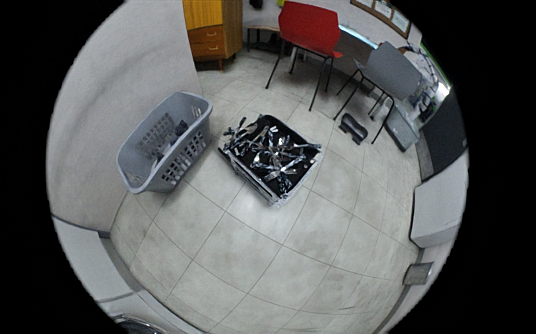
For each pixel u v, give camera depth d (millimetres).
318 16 323
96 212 349
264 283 479
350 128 876
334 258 526
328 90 1126
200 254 527
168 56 450
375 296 320
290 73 1190
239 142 732
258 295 445
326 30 390
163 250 506
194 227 583
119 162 435
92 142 273
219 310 382
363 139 833
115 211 530
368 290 374
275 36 1237
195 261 507
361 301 338
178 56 505
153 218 575
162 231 552
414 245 432
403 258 414
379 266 450
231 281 477
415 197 601
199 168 717
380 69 400
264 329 321
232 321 348
